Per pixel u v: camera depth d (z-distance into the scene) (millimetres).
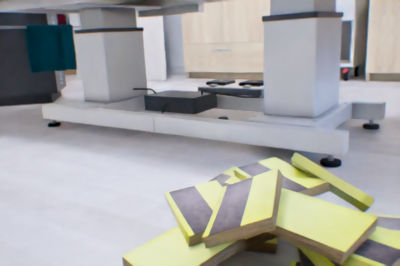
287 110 1267
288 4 1212
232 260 670
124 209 890
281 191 690
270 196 601
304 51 1195
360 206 776
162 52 3314
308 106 1225
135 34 1820
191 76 3472
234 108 1769
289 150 1259
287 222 596
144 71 1891
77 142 1496
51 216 876
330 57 1292
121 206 907
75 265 682
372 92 2247
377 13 2531
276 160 868
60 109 1719
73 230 806
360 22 2747
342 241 543
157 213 861
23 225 842
